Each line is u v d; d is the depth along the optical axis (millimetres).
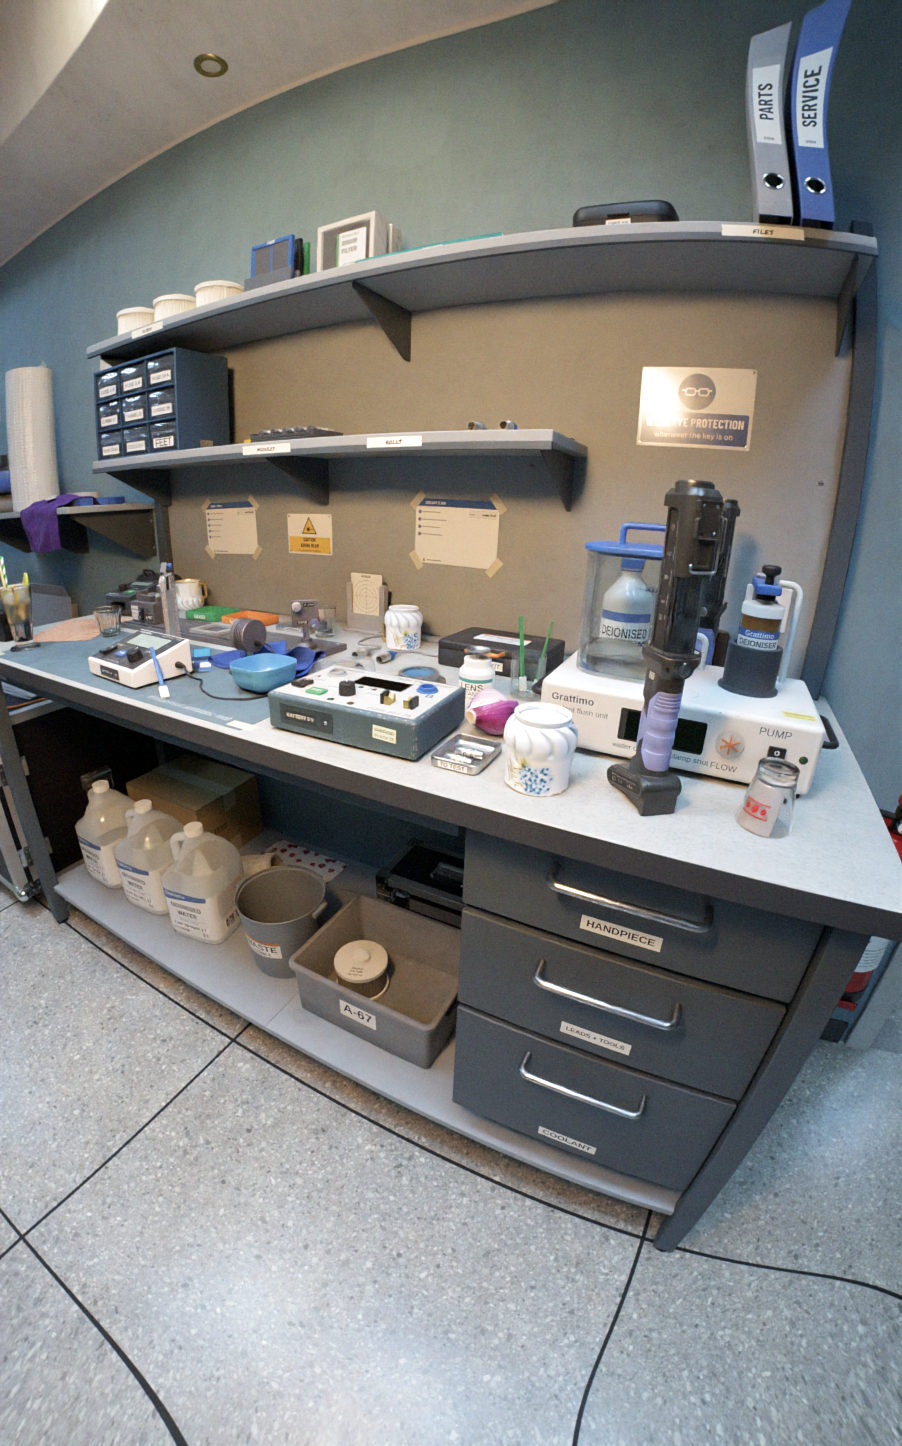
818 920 469
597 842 550
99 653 981
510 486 1144
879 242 706
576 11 722
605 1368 589
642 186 856
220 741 770
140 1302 631
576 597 1158
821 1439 504
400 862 1447
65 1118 961
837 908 458
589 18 720
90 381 1675
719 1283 714
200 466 1503
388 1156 993
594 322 964
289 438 1113
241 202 1218
